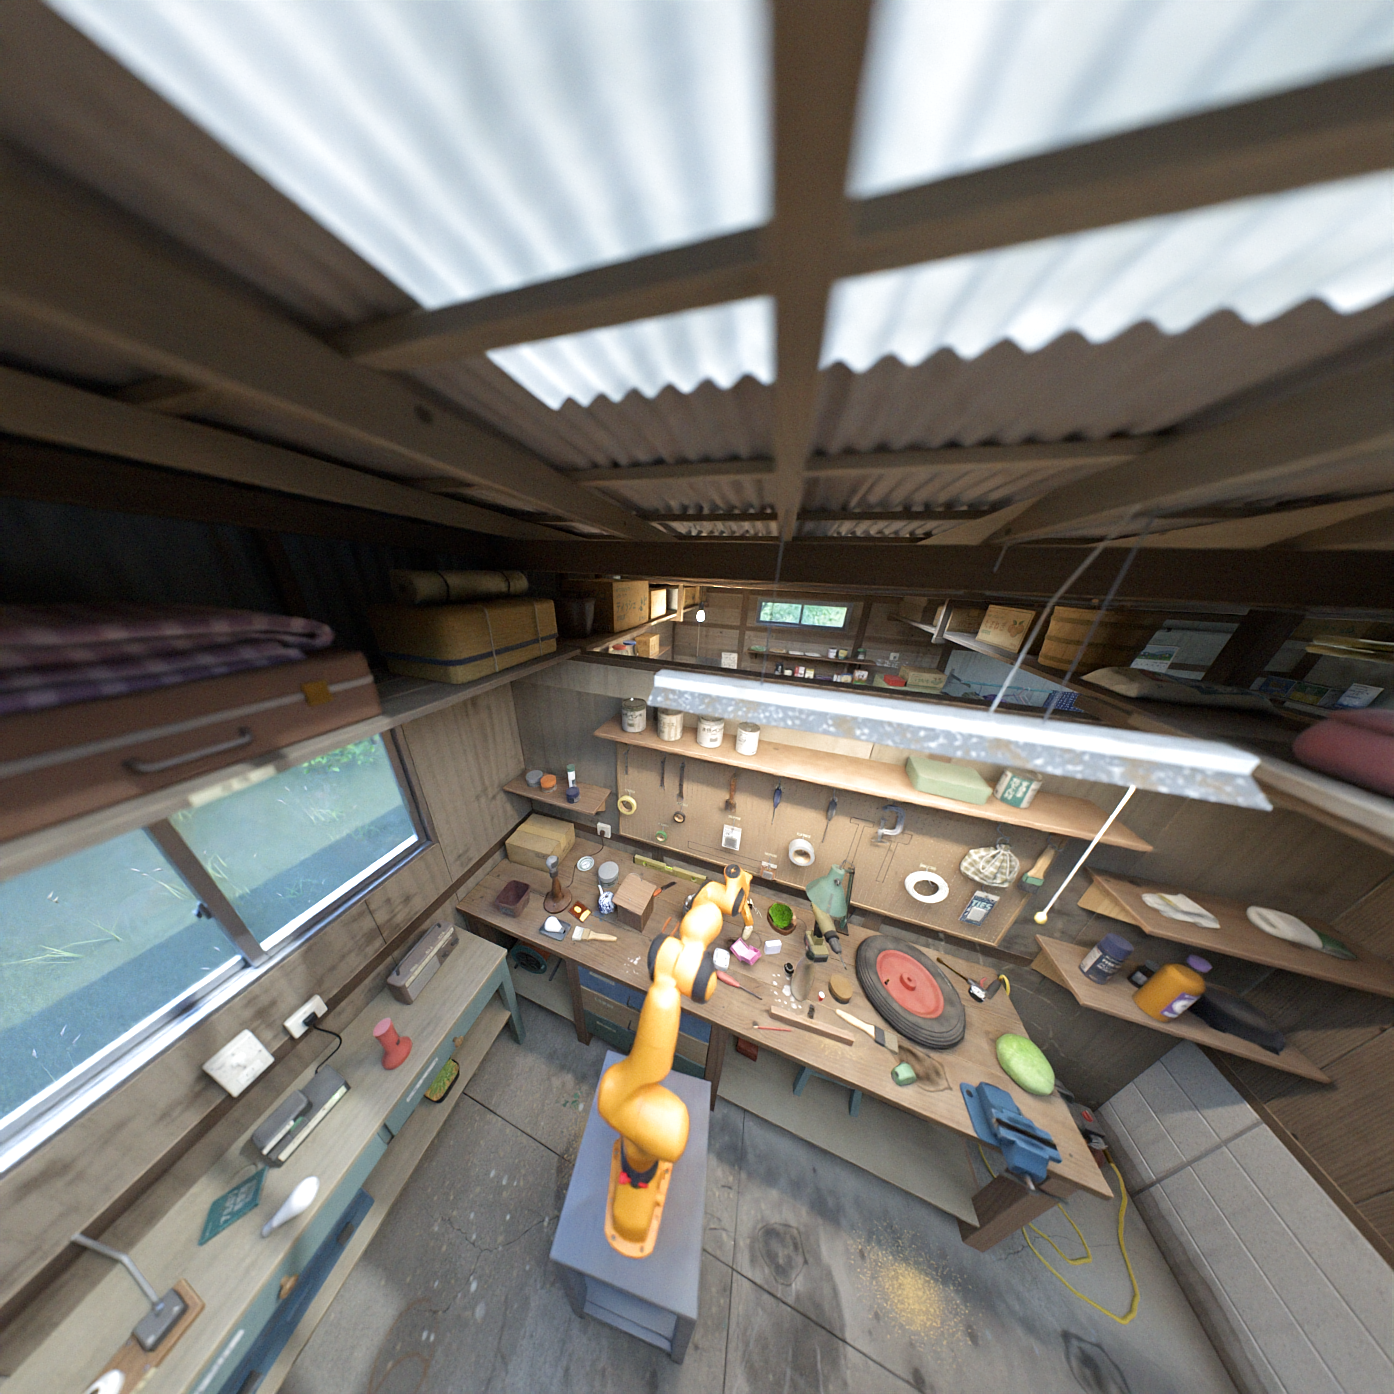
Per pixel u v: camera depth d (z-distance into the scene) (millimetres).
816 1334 1108
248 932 967
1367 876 950
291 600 965
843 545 1063
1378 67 177
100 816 483
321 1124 1019
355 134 243
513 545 1455
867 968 1357
